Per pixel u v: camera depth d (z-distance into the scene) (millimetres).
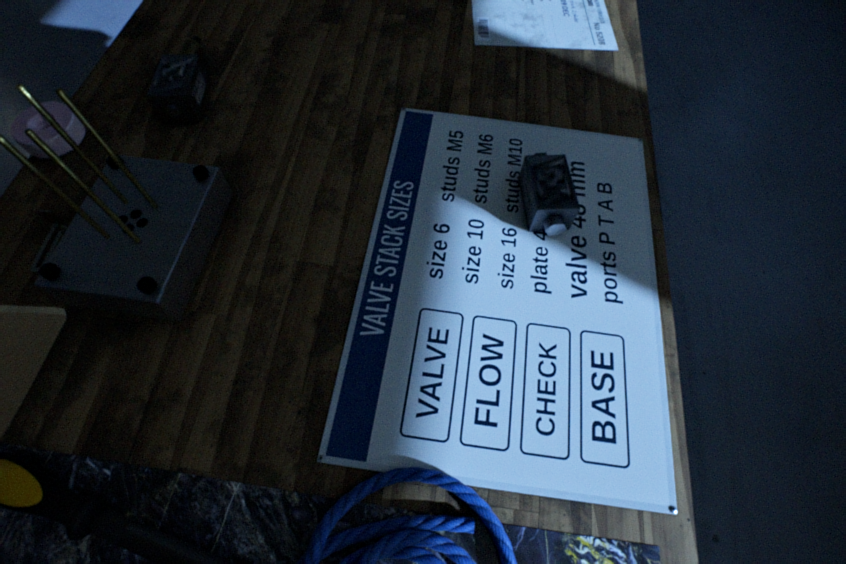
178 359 425
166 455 386
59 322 250
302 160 538
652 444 402
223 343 433
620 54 648
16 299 446
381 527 357
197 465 384
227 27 646
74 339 430
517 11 684
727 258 1519
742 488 1193
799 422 1277
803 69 1986
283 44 632
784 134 1796
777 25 2127
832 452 1242
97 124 554
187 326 440
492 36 654
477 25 665
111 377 415
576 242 496
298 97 586
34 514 345
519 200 519
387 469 386
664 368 435
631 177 541
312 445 395
